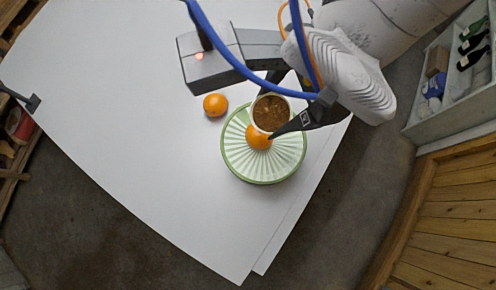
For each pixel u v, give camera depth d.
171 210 0.534
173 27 0.647
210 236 0.519
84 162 0.566
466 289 0.536
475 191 0.744
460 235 0.715
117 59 0.631
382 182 1.303
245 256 0.507
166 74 0.611
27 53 0.671
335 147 0.556
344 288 1.177
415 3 0.097
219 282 1.215
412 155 1.330
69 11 0.701
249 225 0.522
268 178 0.472
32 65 0.654
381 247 1.190
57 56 0.652
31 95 0.611
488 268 0.494
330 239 1.247
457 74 1.000
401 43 0.127
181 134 0.573
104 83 0.615
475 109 0.775
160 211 0.534
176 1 0.672
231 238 0.516
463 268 0.607
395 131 1.368
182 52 0.149
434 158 1.125
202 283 1.216
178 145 0.567
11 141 1.313
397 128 1.372
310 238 1.253
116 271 1.235
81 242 1.276
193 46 0.149
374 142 1.358
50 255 1.254
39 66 0.650
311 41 0.128
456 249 0.697
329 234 1.253
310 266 1.218
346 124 0.568
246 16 0.646
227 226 0.523
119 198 0.543
